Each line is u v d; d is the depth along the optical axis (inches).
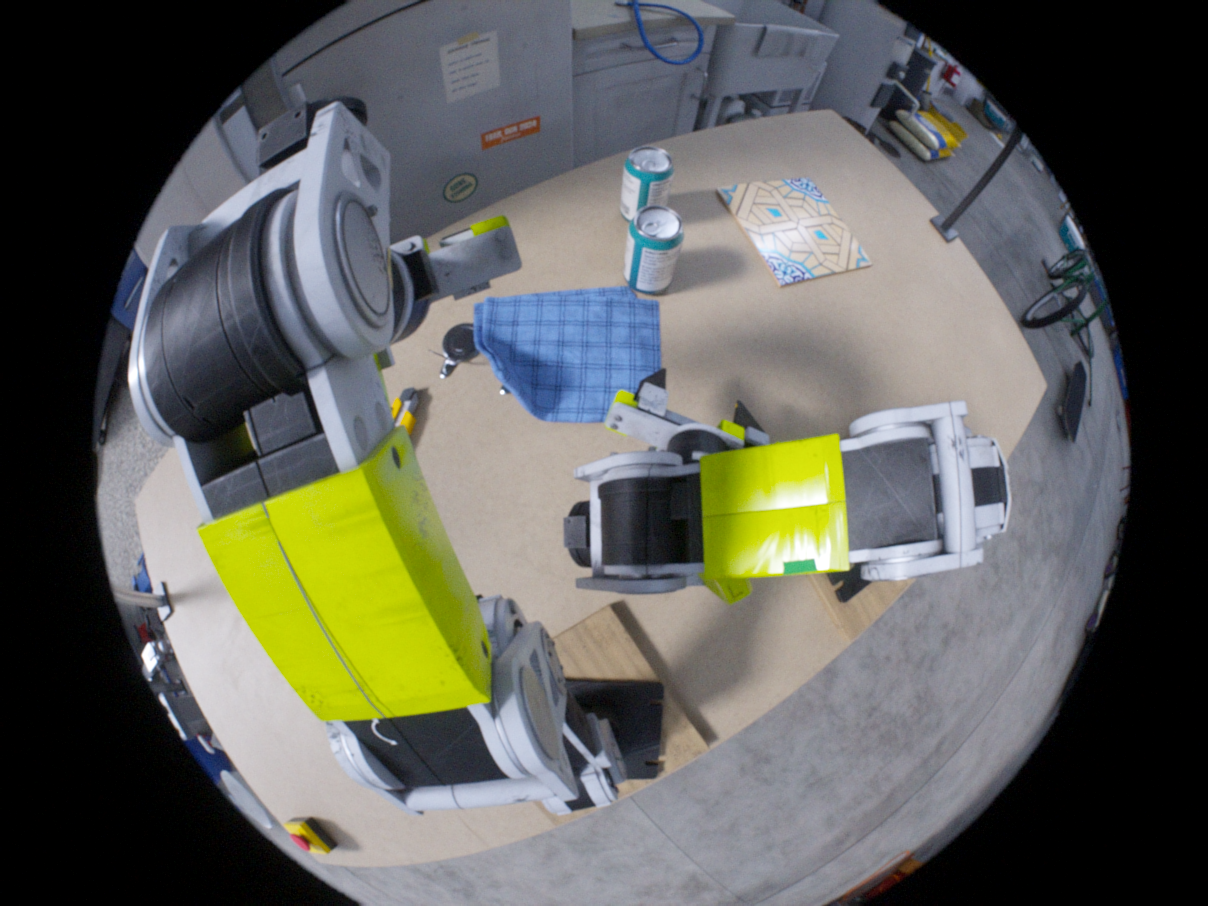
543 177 42.16
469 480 20.71
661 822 43.31
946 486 6.79
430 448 20.96
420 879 37.49
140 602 13.69
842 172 26.98
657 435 15.64
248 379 3.01
